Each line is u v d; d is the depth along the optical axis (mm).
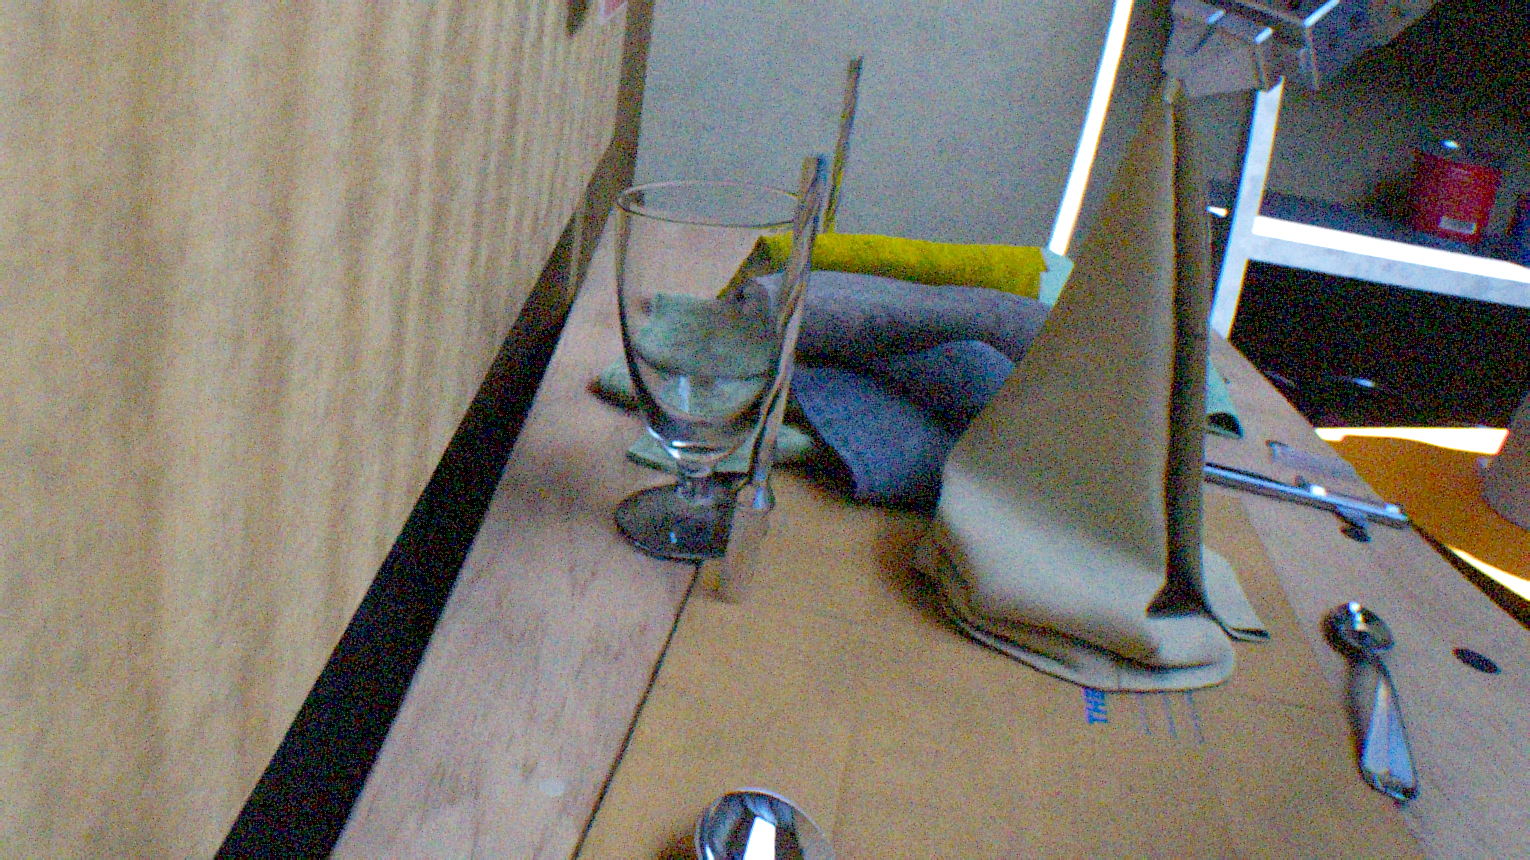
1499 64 1134
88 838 171
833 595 464
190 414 194
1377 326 1264
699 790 350
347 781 760
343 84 250
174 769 205
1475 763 337
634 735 377
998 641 424
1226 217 1055
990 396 545
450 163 368
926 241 685
